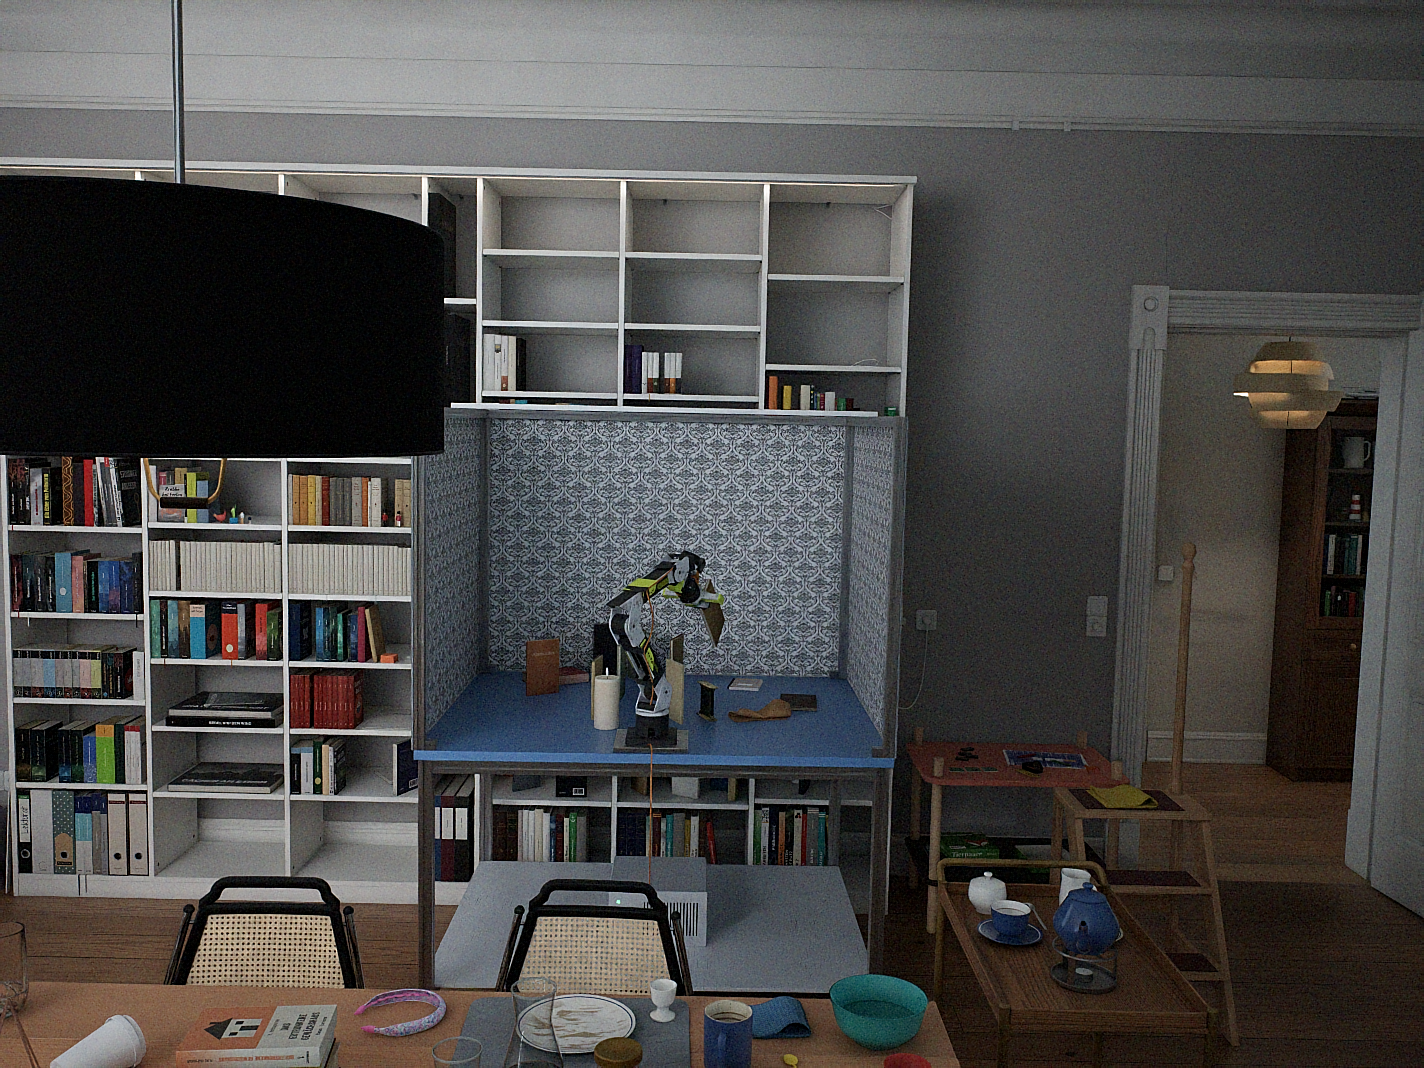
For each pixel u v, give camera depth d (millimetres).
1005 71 4727
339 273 1462
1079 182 4768
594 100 4745
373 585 4503
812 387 4437
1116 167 4762
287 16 4665
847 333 4822
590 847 4993
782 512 4372
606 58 4720
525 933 2671
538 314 4819
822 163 4764
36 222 1321
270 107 4744
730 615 4402
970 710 4954
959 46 4695
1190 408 6633
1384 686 4977
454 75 4739
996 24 4640
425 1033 2147
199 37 4708
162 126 4759
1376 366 6610
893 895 4781
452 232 4609
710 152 4762
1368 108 4739
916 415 4850
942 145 4757
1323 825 5745
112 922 4376
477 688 4123
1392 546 4934
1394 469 4912
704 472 4355
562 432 4335
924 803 4989
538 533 4366
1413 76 4718
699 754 3368
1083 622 4921
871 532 3872
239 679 4952
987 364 4831
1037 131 4751
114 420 1347
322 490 4468
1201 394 6626
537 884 4206
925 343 4824
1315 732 6410
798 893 4175
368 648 4569
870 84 4737
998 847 4766
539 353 4832
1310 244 4786
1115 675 4909
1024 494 4876
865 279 4386
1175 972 2536
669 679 3759
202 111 4751
